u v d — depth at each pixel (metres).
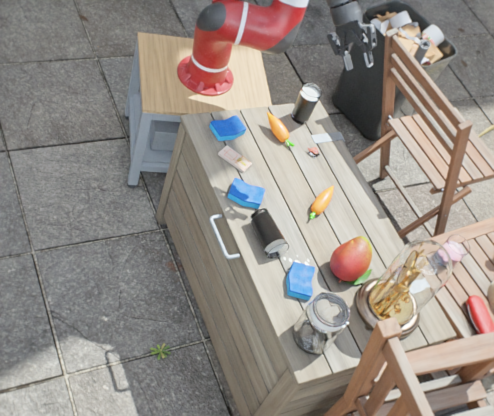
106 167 2.659
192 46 2.554
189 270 2.348
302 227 2.027
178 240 2.403
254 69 2.569
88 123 2.768
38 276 2.309
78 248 2.409
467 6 4.118
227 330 2.115
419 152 2.488
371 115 3.062
